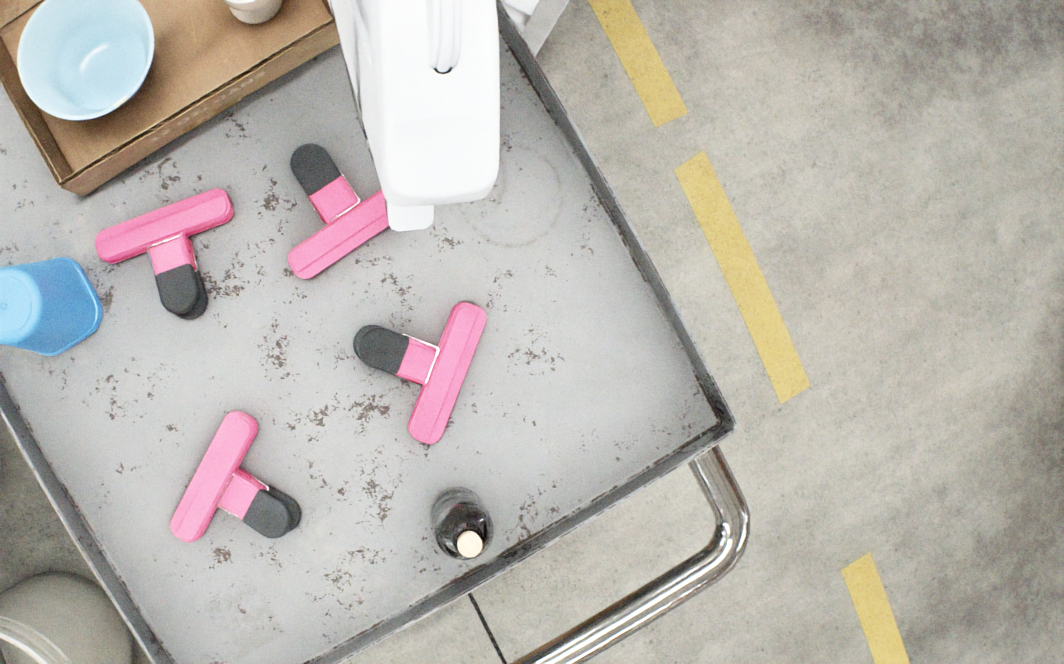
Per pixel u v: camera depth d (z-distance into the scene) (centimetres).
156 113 64.0
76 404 66.2
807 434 151.7
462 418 67.1
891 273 150.1
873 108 147.8
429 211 36.0
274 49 63.9
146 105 64.0
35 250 65.3
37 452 65.4
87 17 60.7
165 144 64.7
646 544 152.3
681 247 148.7
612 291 66.7
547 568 152.1
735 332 150.0
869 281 150.1
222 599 67.6
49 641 119.2
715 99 147.0
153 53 63.7
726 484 65.7
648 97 146.6
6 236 65.1
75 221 65.2
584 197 66.2
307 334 66.3
